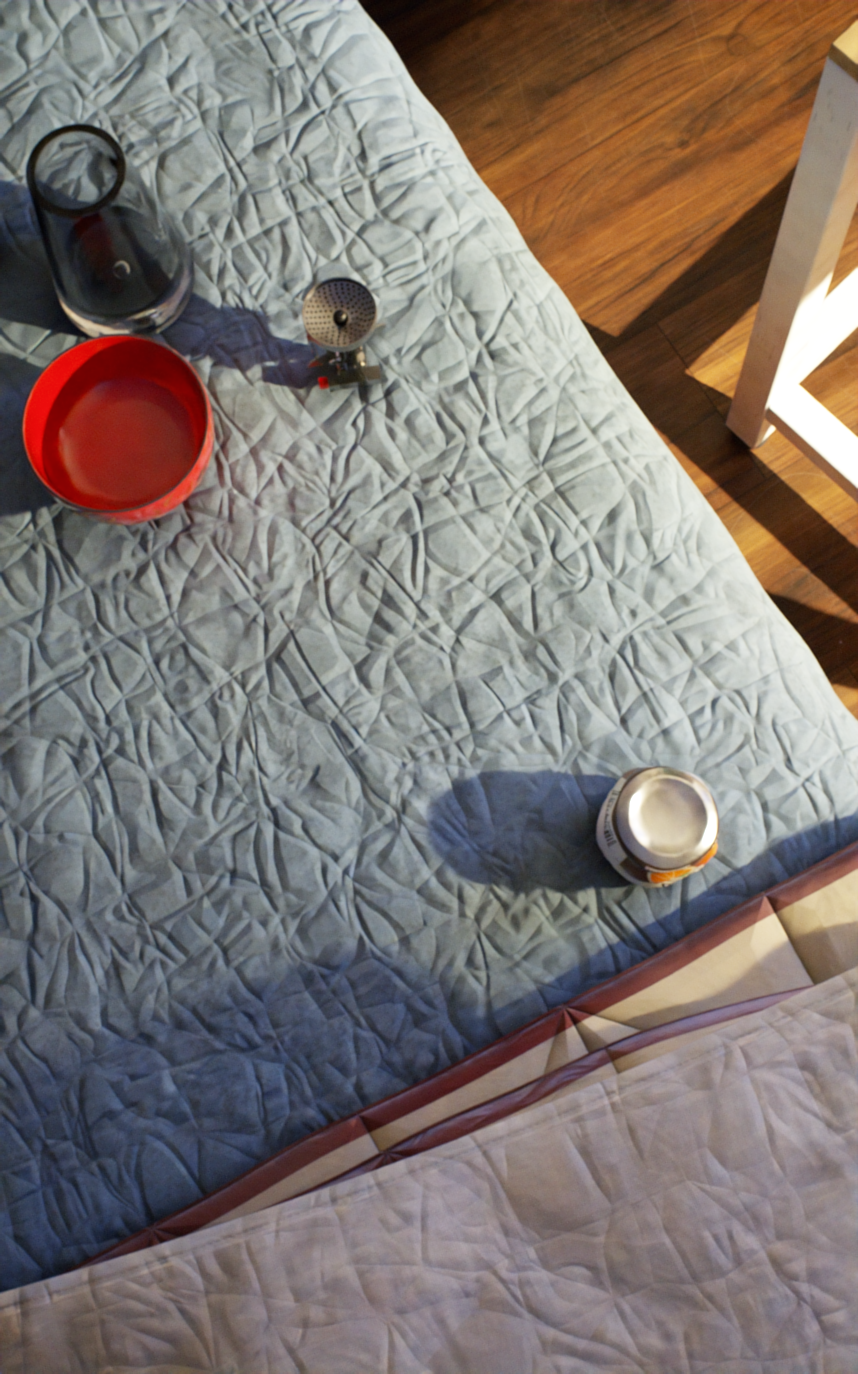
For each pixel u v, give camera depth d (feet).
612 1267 3.311
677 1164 3.354
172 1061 4.041
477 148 6.701
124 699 4.230
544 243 6.606
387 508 4.302
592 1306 3.291
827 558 6.301
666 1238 3.306
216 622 4.264
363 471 4.329
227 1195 3.919
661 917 4.058
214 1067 4.040
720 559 4.275
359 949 4.077
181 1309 3.385
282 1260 3.380
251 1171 3.927
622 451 4.313
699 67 6.731
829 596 6.271
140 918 4.120
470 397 4.352
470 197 4.499
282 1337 3.304
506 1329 3.284
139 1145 4.001
